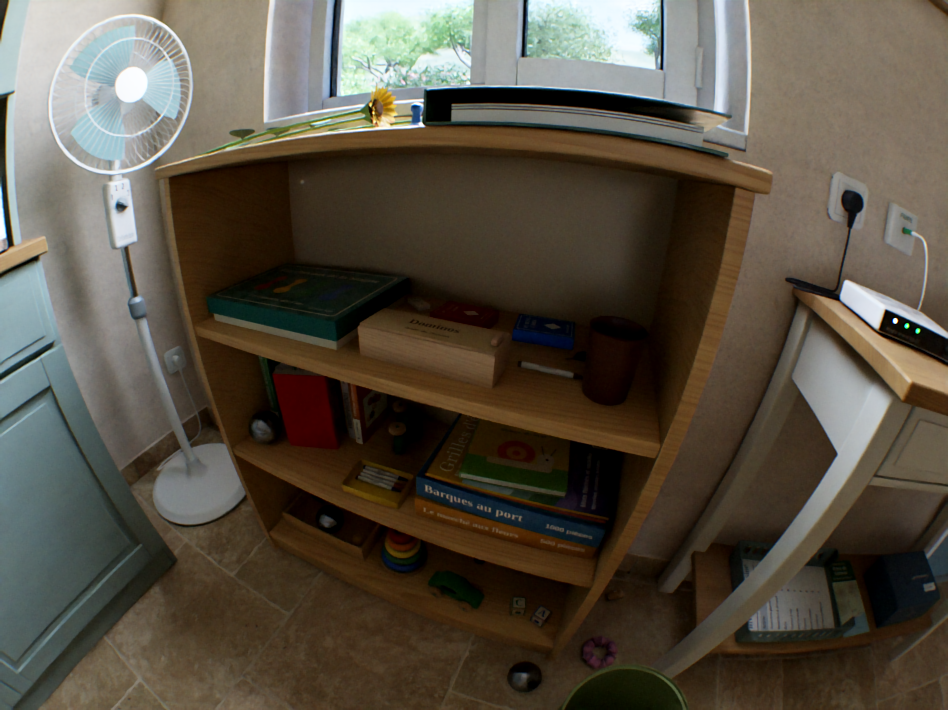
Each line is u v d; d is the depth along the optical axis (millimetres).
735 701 481
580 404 437
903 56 189
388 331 488
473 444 616
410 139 314
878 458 253
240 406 734
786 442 596
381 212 688
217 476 1049
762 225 477
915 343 258
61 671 322
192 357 1217
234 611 707
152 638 562
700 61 457
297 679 590
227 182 583
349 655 667
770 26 320
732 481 615
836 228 417
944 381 190
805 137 383
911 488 236
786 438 593
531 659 680
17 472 359
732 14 394
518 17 539
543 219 593
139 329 786
